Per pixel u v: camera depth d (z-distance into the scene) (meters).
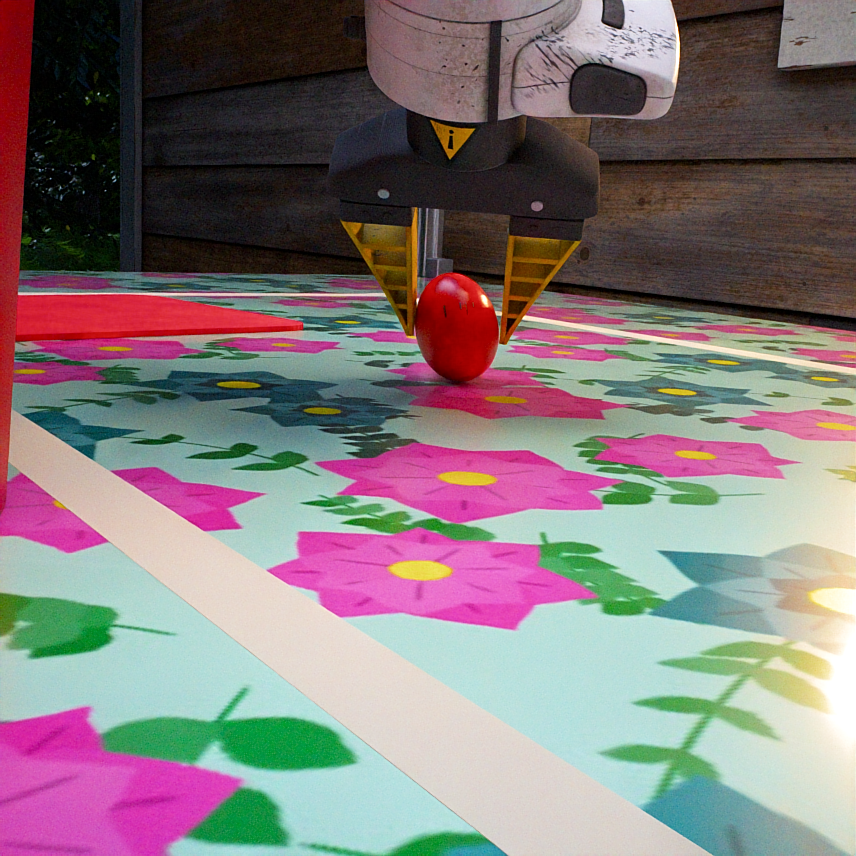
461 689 0.218
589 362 0.732
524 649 0.240
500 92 0.454
